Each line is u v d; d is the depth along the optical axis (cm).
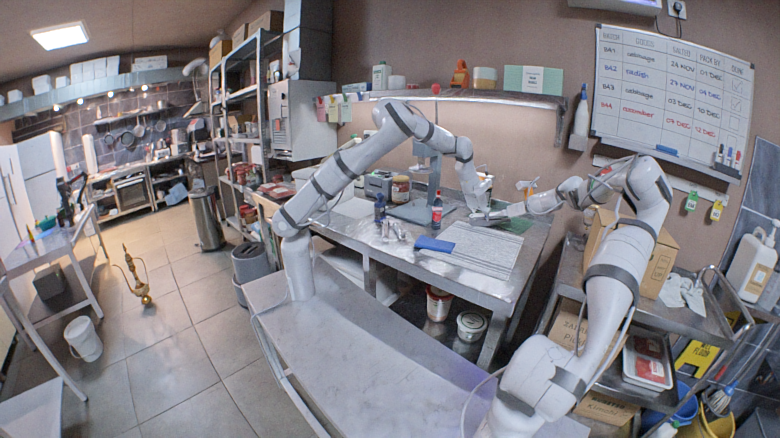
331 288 91.9
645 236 30.0
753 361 36.9
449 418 48.1
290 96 149.0
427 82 131.3
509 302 61.8
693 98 53.8
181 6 171.7
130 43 201.0
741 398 43.5
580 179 65.5
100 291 151.9
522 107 105.9
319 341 68.6
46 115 158.6
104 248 199.3
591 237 79.9
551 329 86.2
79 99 180.5
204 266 217.6
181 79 301.9
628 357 73.5
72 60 145.9
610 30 67.2
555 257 116.4
